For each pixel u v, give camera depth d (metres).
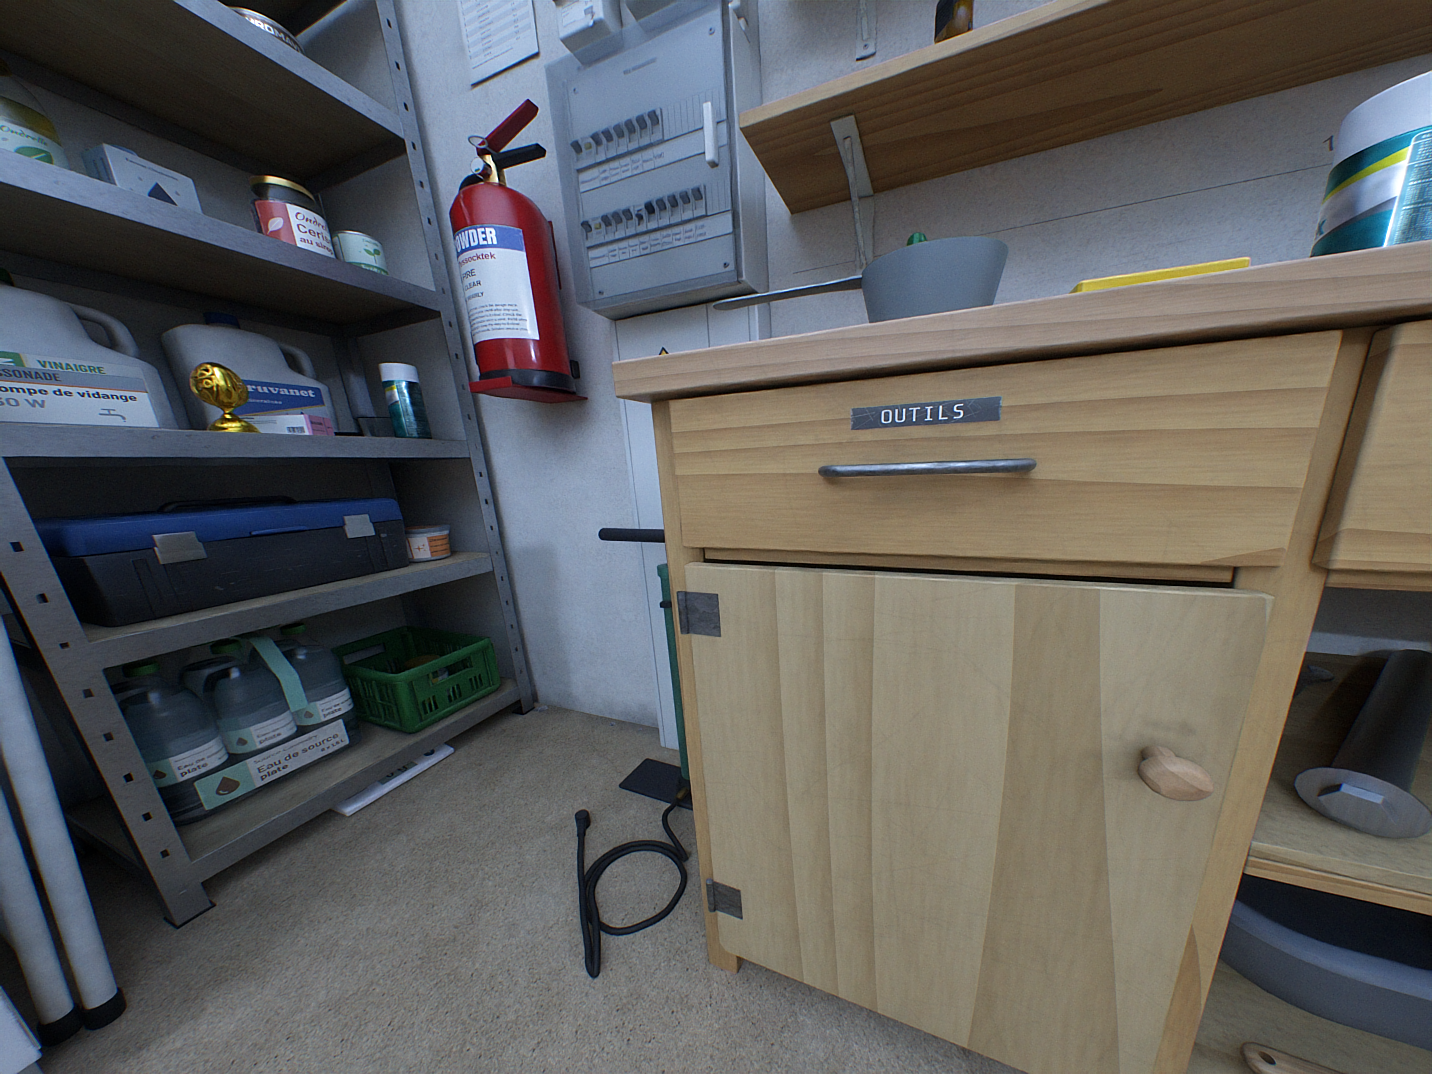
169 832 0.608
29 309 0.607
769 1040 0.474
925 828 0.372
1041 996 0.372
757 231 0.655
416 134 0.847
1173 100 0.482
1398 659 0.500
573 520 0.987
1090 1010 0.359
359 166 0.916
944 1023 0.416
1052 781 0.324
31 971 0.467
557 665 1.126
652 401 0.388
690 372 0.332
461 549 1.148
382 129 0.845
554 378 0.773
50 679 0.530
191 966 0.570
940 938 0.394
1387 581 0.247
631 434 0.803
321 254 0.729
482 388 0.755
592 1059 0.464
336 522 0.813
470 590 1.177
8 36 0.647
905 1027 0.481
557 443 0.949
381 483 1.149
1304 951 0.369
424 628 1.158
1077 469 0.271
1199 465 0.250
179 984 0.550
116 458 0.774
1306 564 0.256
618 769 0.913
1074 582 0.295
